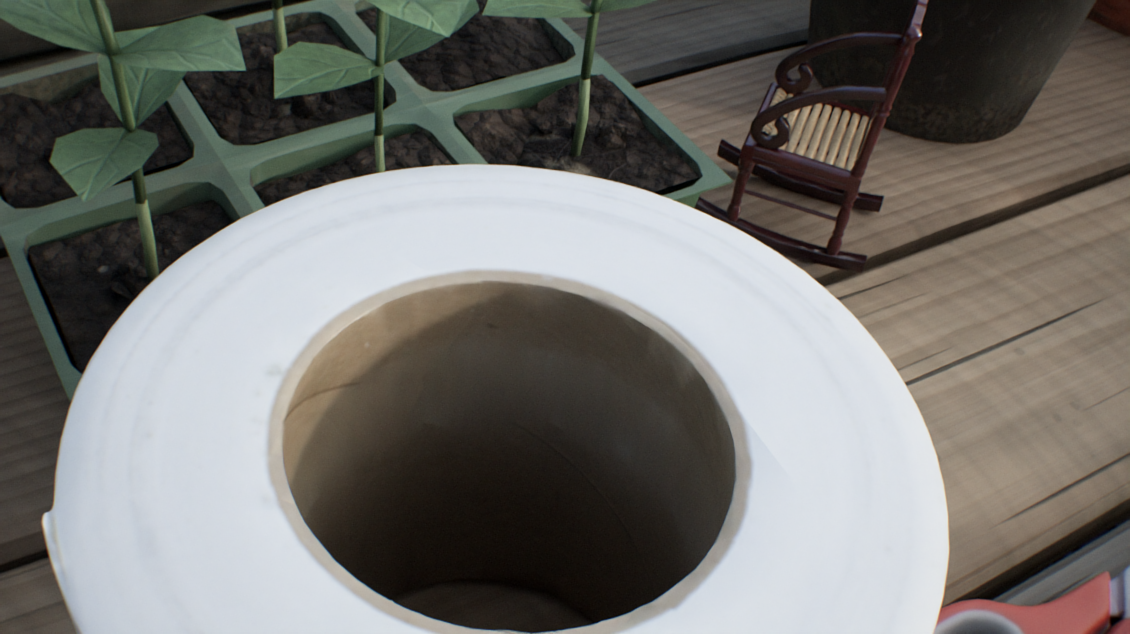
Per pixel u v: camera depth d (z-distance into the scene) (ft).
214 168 1.136
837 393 0.759
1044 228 1.491
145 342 0.729
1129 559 1.134
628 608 0.957
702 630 0.630
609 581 0.965
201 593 0.613
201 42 0.862
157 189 1.110
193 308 0.752
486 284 0.799
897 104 1.547
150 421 0.687
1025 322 1.364
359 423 0.830
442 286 0.790
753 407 0.742
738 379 0.757
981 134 1.574
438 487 0.935
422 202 0.845
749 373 0.762
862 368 0.778
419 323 0.805
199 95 1.228
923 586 0.666
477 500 0.956
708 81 1.619
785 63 1.368
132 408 0.692
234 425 0.691
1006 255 1.444
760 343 0.782
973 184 1.523
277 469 0.674
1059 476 1.206
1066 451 1.231
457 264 0.802
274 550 0.636
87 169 0.857
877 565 0.672
